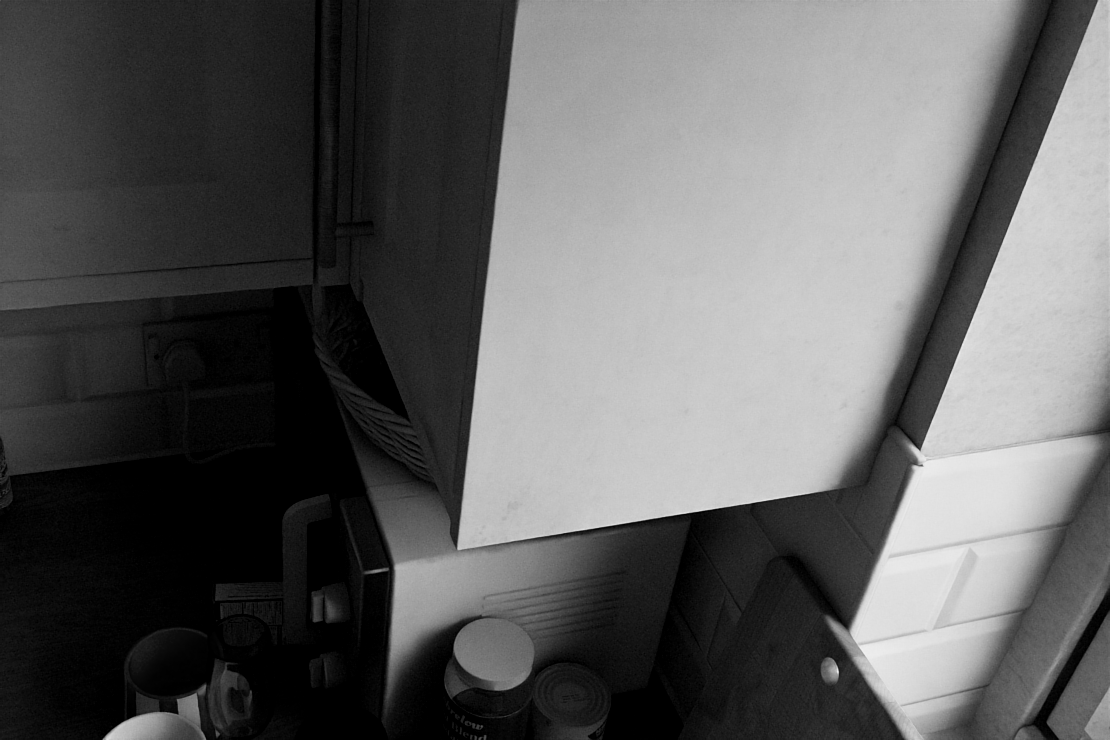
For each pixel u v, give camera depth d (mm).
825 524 983
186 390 1434
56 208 938
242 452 1532
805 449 876
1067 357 862
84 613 1300
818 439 874
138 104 916
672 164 689
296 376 1280
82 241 961
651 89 655
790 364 818
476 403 748
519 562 1100
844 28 672
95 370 1411
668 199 703
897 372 859
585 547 1117
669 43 642
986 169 770
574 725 1133
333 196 922
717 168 701
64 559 1358
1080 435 920
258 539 1415
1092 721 1014
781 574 1021
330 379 1167
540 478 806
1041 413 891
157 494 1455
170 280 1011
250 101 937
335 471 1142
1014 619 1045
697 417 820
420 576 1069
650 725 1265
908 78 707
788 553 1042
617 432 803
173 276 1010
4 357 1363
